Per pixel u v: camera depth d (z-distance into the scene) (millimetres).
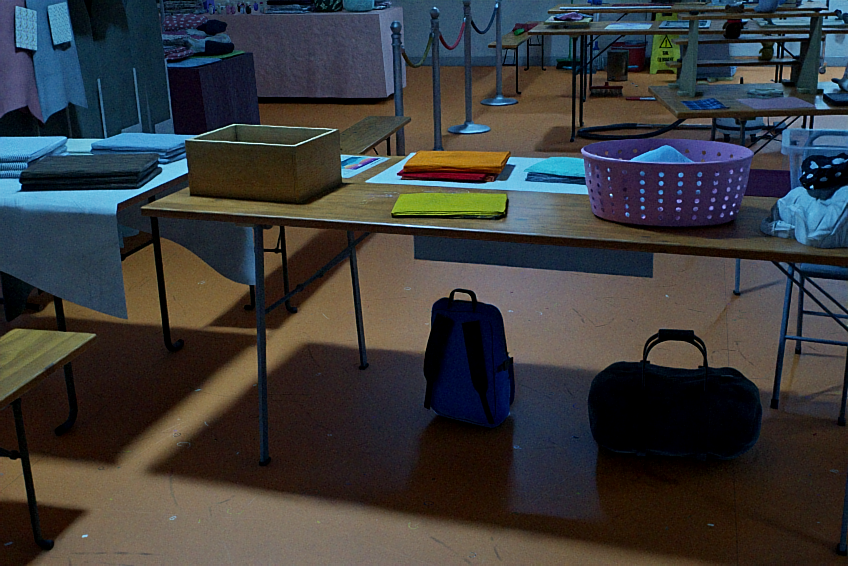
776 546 2666
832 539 2689
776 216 2584
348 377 3737
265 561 2669
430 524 2810
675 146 2822
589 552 2665
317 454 3201
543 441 3238
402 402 3530
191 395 3632
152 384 3729
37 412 3539
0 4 3995
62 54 4323
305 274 4855
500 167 3158
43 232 3109
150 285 4769
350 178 3254
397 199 2990
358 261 5018
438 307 3295
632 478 3009
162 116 5464
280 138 3229
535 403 3493
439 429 3334
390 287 4647
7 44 4037
